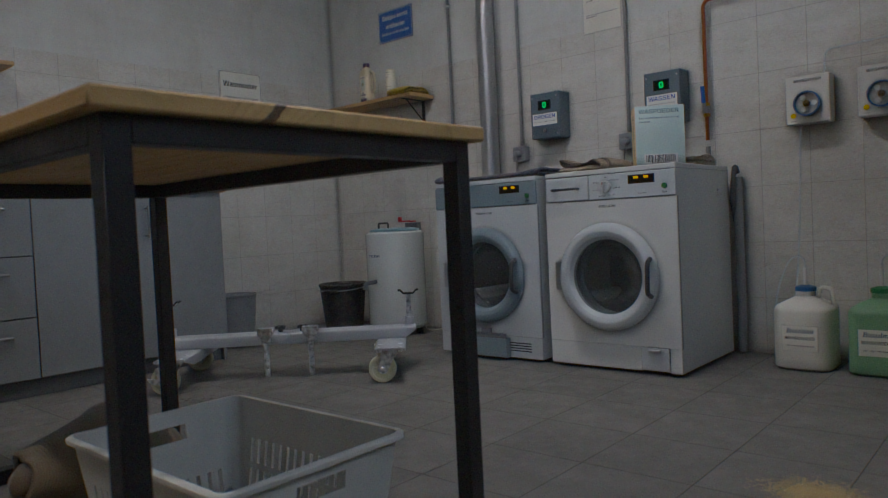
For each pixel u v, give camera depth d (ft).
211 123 3.383
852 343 8.905
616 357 9.764
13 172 5.410
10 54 11.422
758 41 10.347
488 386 9.256
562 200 10.161
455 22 13.997
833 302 9.279
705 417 7.402
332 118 3.841
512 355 10.912
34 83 11.684
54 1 11.937
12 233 9.670
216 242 12.006
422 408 8.310
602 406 8.020
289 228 15.505
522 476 5.955
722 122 10.746
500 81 13.372
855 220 9.664
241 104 3.414
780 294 10.344
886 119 9.364
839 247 9.809
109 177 3.015
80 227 10.343
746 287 10.651
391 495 5.675
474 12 13.679
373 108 15.295
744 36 10.470
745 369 9.525
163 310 7.508
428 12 14.439
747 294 10.647
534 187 10.460
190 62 13.794
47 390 10.118
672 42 11.180
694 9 10.926
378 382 9.807
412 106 14.396
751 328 10.637
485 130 13.183
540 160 12.892
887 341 8.613
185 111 3.195
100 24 12.506
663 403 8.023
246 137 3.527
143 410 3.111
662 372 9.584
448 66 14.099
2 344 9.558
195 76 13.869
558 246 10.261
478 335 11.227
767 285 10.454
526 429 7.282
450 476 6.036
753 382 8.792
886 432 6.641
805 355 9.224
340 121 3.884
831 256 9.880
